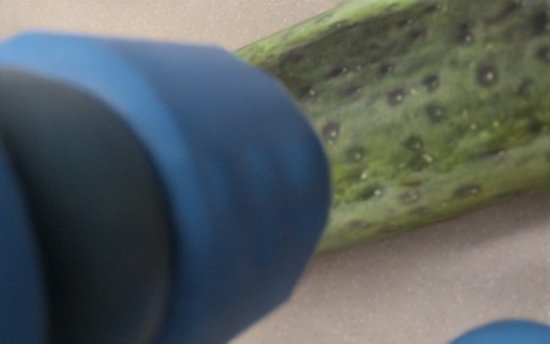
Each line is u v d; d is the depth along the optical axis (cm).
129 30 23.3
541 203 14.7
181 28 22.1
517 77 10.8
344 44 12.9
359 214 12.4
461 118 11.2
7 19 27.2
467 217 15.5
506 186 11.7
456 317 14.7
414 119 11.6
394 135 11.7
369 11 13.3
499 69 10.9
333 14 14.1
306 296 16.8
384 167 11.8
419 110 11.5
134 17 23.4
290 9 20.2
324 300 16.5
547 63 10.5
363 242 13.7
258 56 14.2
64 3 25.7
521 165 11.2
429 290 15.3
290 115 5.0
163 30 22.5
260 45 14.7
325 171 5.2
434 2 12.3
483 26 11.3
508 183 11.6
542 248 14.3
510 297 14.3
